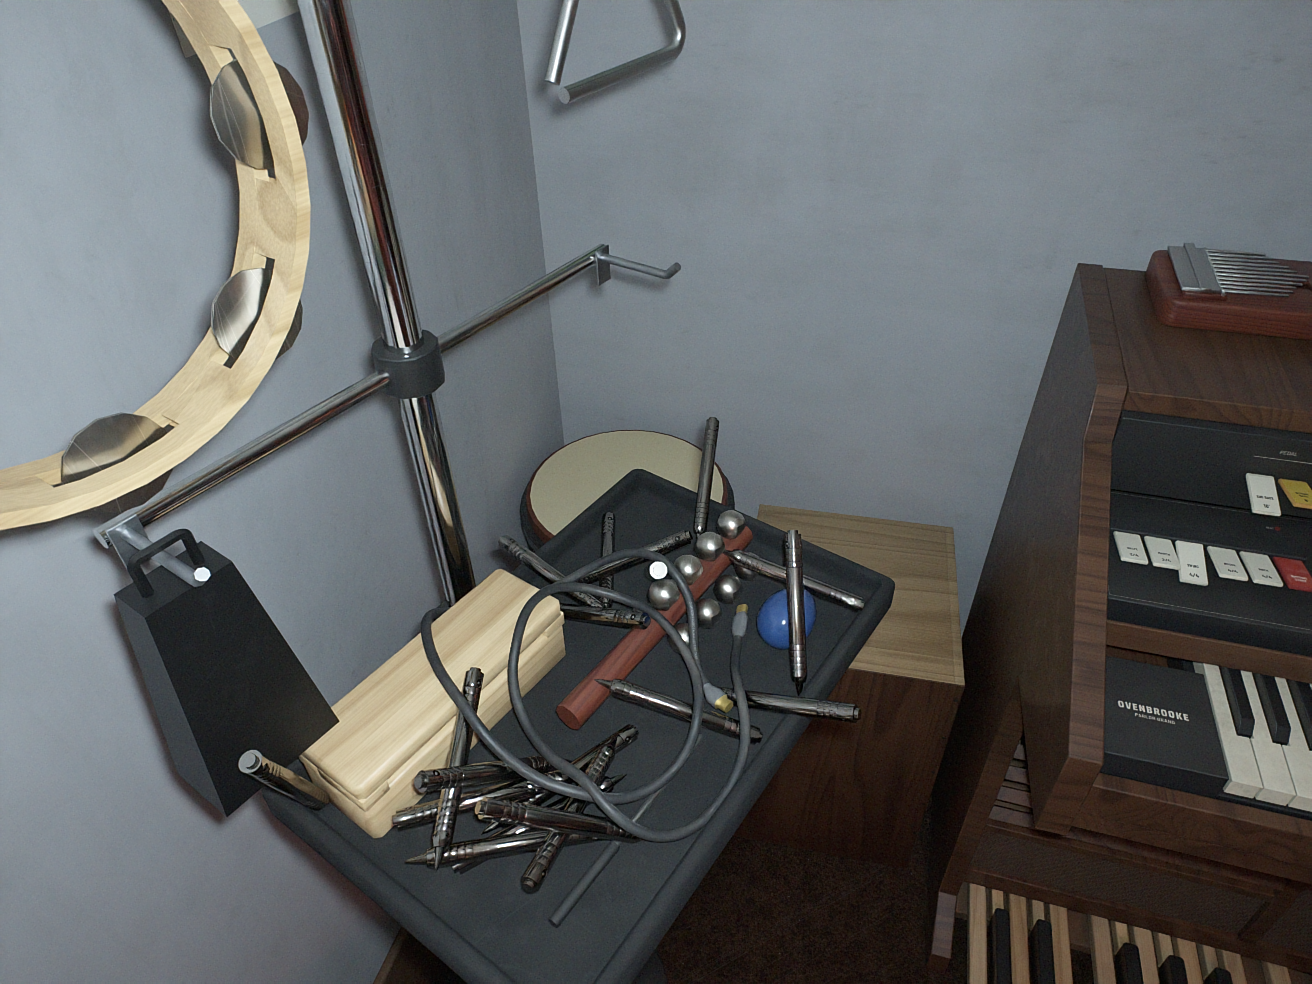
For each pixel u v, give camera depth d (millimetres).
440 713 584
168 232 642
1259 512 840
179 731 500
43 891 635
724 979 1334
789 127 1109
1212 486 889
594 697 622
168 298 651
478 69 1039
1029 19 973
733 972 1341
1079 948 1336
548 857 535
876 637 1212
